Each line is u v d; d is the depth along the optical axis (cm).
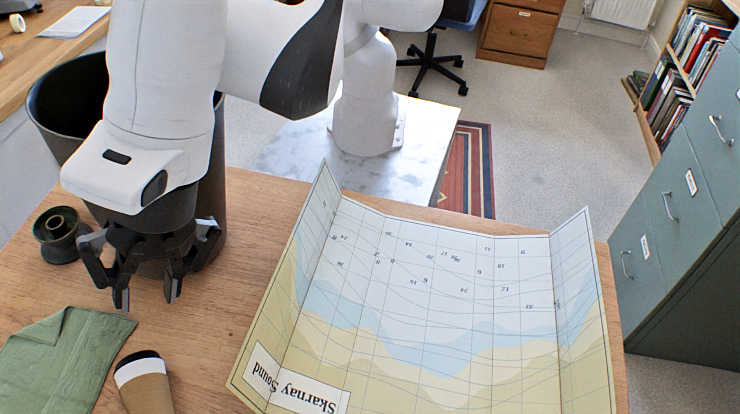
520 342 66.4
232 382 50.7
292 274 64.3
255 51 38.7
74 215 74.2
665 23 292.2
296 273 65.3
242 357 52.7
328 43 39.8
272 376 58.1
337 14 41.2
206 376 61.6
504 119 246.1
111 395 58.5
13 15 130.6
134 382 54.1
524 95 263.8
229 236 78.3
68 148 50.5
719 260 115.2
